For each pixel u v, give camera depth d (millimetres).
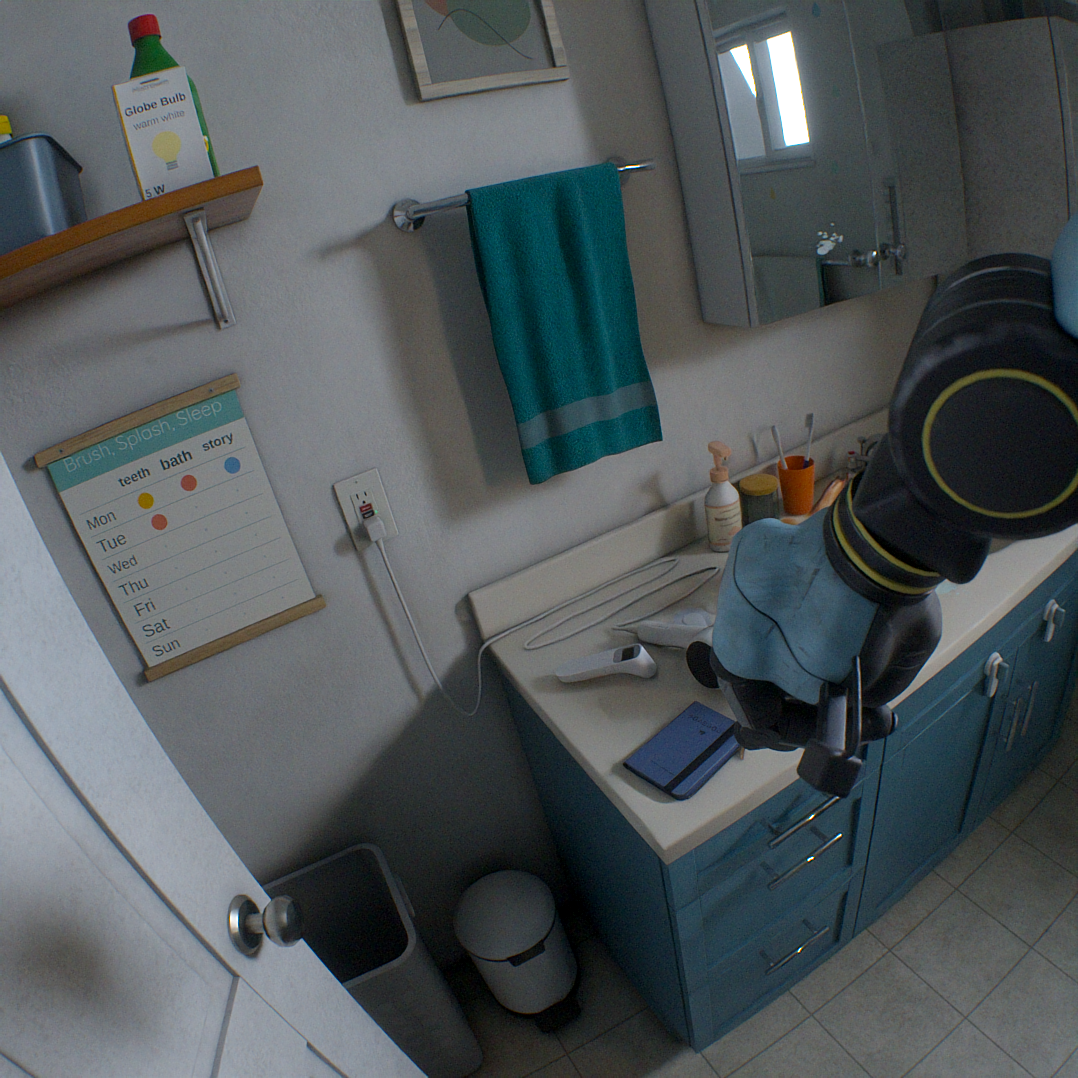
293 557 982
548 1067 1185
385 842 1238
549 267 918
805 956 1120
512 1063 1206
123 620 893
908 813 1088
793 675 295
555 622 1165
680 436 1230
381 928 1254
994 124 1093
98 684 513
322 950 1208
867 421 1421
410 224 894
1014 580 953
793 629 294
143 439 834
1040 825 1351
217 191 546
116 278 757
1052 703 1317
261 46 731
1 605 418
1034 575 953
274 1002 616
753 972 1036
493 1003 1344
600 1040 1219
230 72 728
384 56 803
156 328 802
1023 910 1183
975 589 963
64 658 477
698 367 1198
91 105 665
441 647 1152
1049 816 1361
